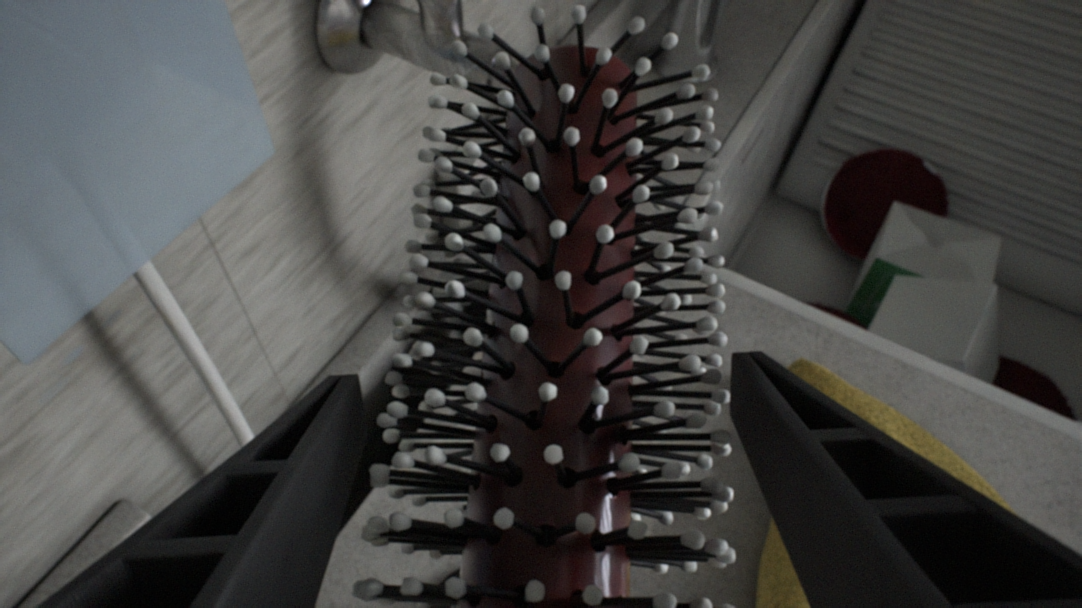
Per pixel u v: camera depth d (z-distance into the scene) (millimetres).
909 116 829
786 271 808
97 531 341
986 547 64
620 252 113
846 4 796
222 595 59
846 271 810
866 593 62
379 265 470
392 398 572
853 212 812
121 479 348
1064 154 787
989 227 793
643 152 141
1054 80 797
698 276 122
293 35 323
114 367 315
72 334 289
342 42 340
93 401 313
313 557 80
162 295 279
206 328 354
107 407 321
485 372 108
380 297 488
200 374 317
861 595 63
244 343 384
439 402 92
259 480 78
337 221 410
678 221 107
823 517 71
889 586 58
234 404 342
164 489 378
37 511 312
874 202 807
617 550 97
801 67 700
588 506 96
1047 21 800
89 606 61
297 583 75
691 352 476
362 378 469
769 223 847
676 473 88
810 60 732
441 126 464
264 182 346
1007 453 442
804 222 849
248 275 364
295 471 77
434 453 89
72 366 296
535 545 93
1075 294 776
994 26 813
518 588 93
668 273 106
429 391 93
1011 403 463
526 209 114
